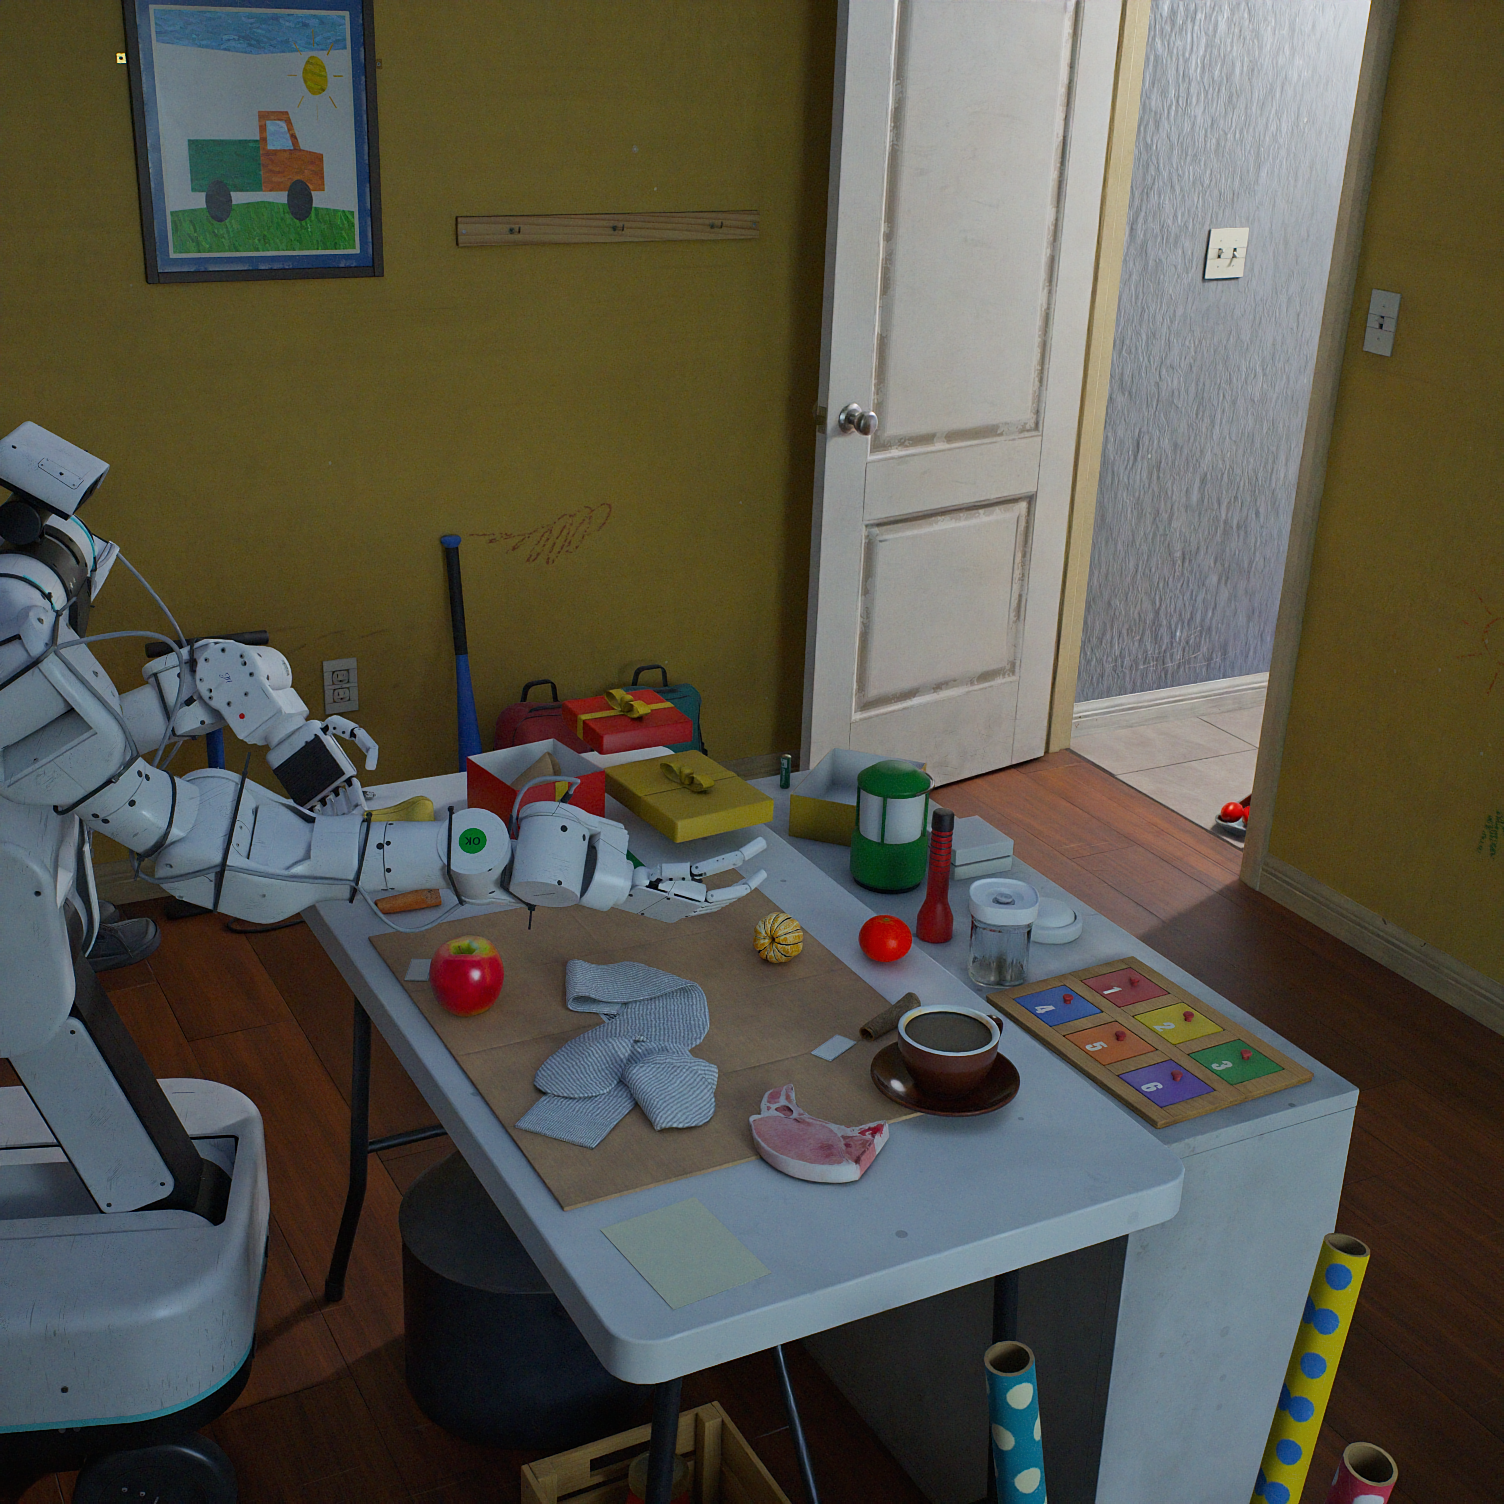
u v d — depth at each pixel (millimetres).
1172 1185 1862
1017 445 4424
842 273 3948
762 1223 1774
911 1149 1894
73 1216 2349
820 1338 2699
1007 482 4443
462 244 3784
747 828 2585
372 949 2232
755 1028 2090
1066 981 2289
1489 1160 3260
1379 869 3881
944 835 2339
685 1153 1866
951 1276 1759
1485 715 3587
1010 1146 1906
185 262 3563
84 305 3515
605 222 3906
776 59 3973
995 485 4422
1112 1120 1957
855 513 4182
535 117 3780
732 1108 1942
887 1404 2549
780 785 2817
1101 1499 2148
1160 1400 2136
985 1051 1924
